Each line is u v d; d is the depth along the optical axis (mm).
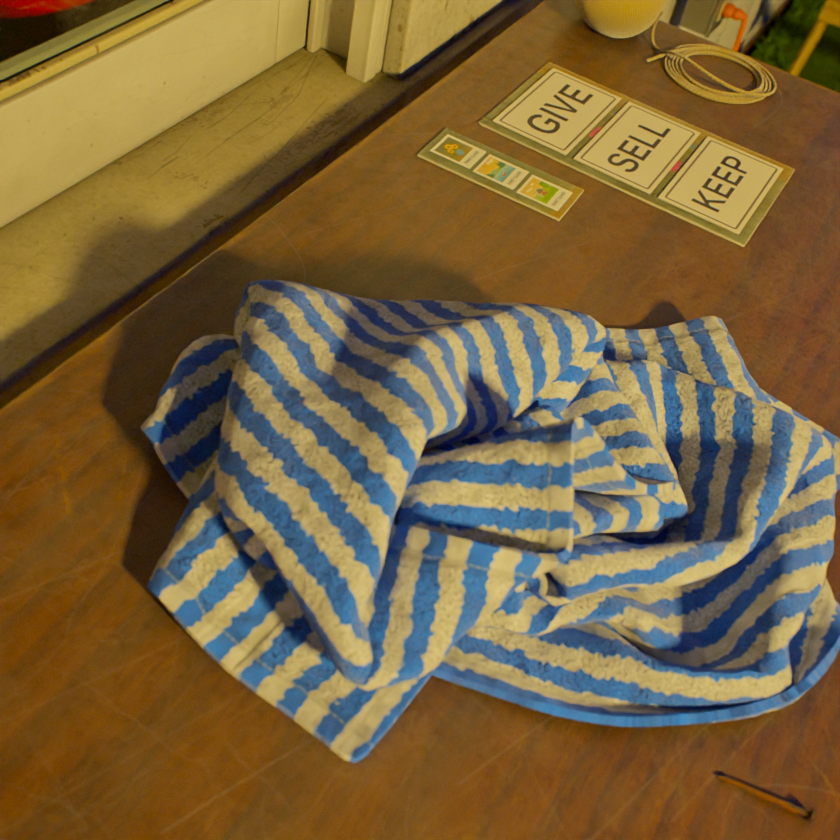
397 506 432
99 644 435
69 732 409
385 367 468
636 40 880
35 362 573
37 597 445
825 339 653
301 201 658
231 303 585
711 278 676
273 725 424
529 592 473
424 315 543
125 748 408
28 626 435
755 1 2382
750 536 491
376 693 435
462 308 548
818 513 513
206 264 603
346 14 814
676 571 465
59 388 523
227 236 684
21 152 620
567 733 444
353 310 530
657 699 450
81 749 405
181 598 440
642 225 703
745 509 501
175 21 686
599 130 772
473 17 901
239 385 473
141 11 675
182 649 439
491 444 447
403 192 683
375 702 433
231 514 440
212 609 442
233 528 450
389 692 436
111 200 674
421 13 808
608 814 424
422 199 681
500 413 496
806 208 750
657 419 560
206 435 500
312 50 835
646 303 648
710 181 749
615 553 458
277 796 406
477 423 480
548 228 683
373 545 417
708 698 450
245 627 442
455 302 556
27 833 383
